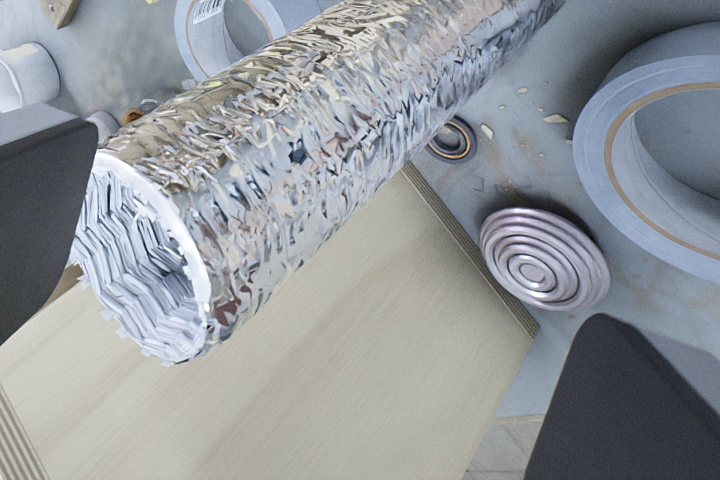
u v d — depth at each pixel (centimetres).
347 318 32.8
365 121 15.5
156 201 12.1
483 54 19.8
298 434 28.5
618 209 28.5
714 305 30.6
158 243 17.0
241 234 12.3
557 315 37.0
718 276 26.4
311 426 28.9
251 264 12.3
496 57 20.6
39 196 5.7
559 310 33.9
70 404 25.4
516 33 21.8
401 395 31.7
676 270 31.4
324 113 14.9
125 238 16.6
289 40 17.8
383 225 37.2
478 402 33.3
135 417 26.1
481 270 38.5
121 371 26.9
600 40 30.7
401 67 17.1
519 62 33.9
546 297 33.6
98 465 24.6
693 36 26.4
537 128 34.3
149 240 16.9
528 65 33.6
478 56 19.6
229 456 26.8
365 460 29.1
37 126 5.8
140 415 26.2
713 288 30.4
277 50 17.1
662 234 27.5
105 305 15.4
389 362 32.4
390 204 38.4
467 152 37.4
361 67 16.4
